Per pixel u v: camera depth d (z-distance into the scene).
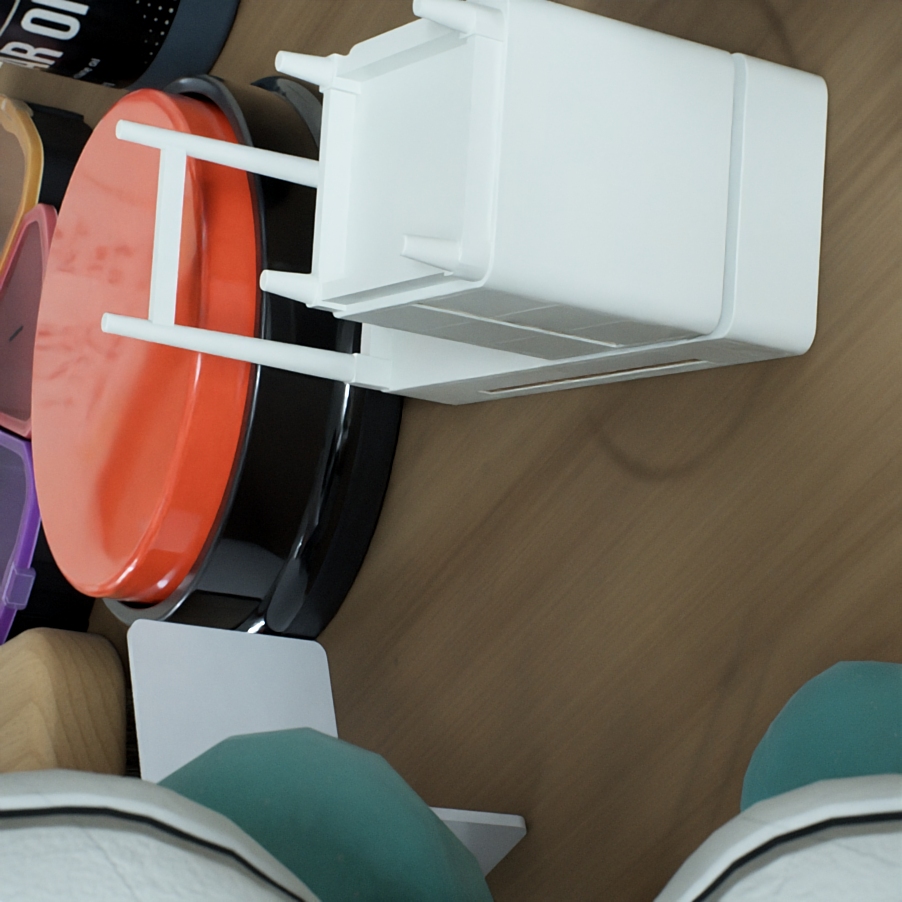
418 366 0.434
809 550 0.364
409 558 0.459
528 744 0.421
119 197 0.484
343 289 0.366
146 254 0.471
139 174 0.478
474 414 0.445
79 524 0.486
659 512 0.396
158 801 0.097
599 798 0.402
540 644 0.421
